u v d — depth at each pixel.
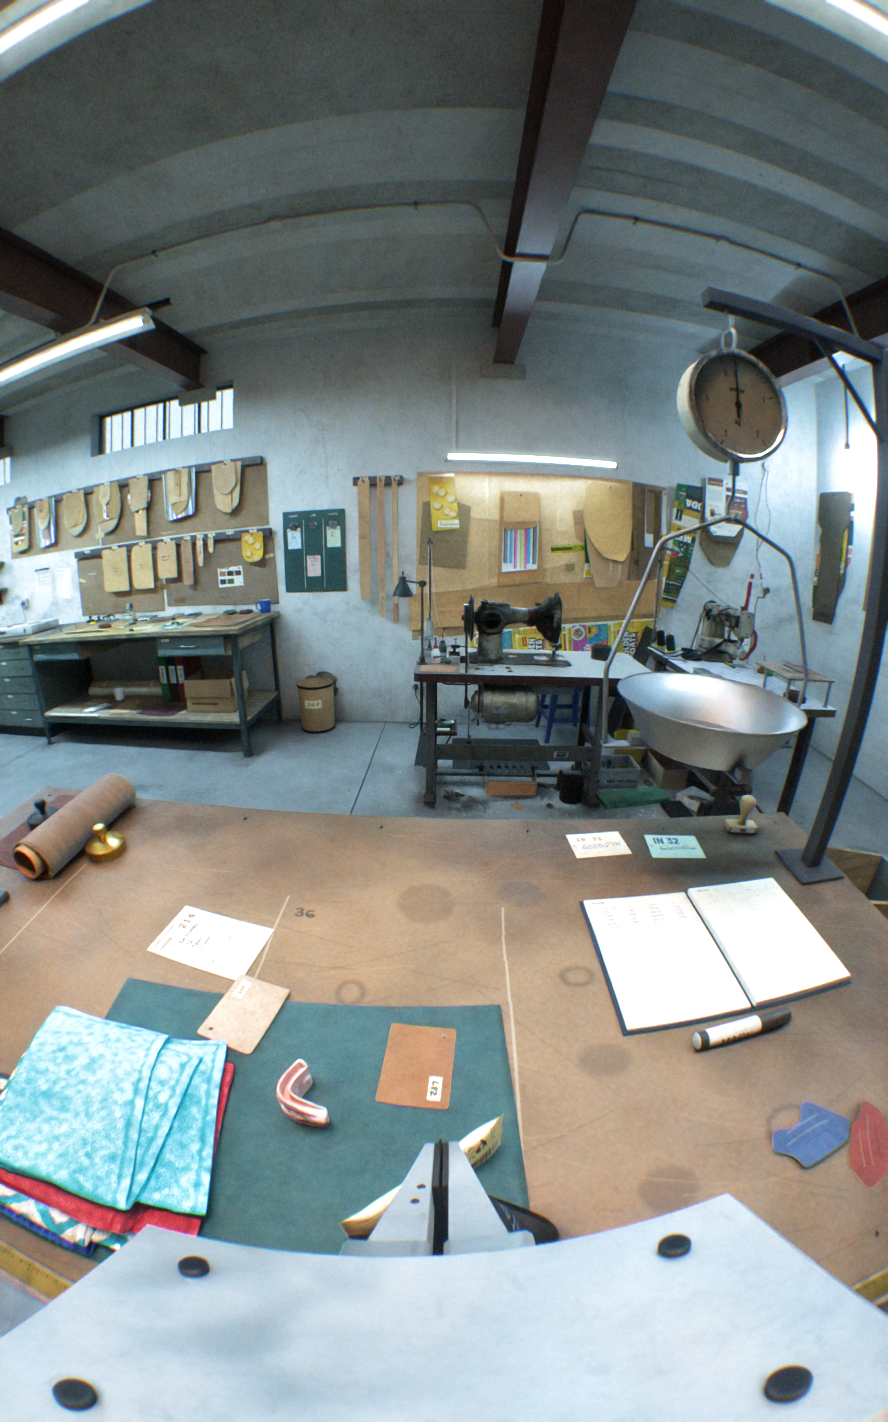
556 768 3.018
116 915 0.597
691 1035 0.419
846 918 0.534
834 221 0.901
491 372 2.884
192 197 1.188
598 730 2.441
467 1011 0.486
